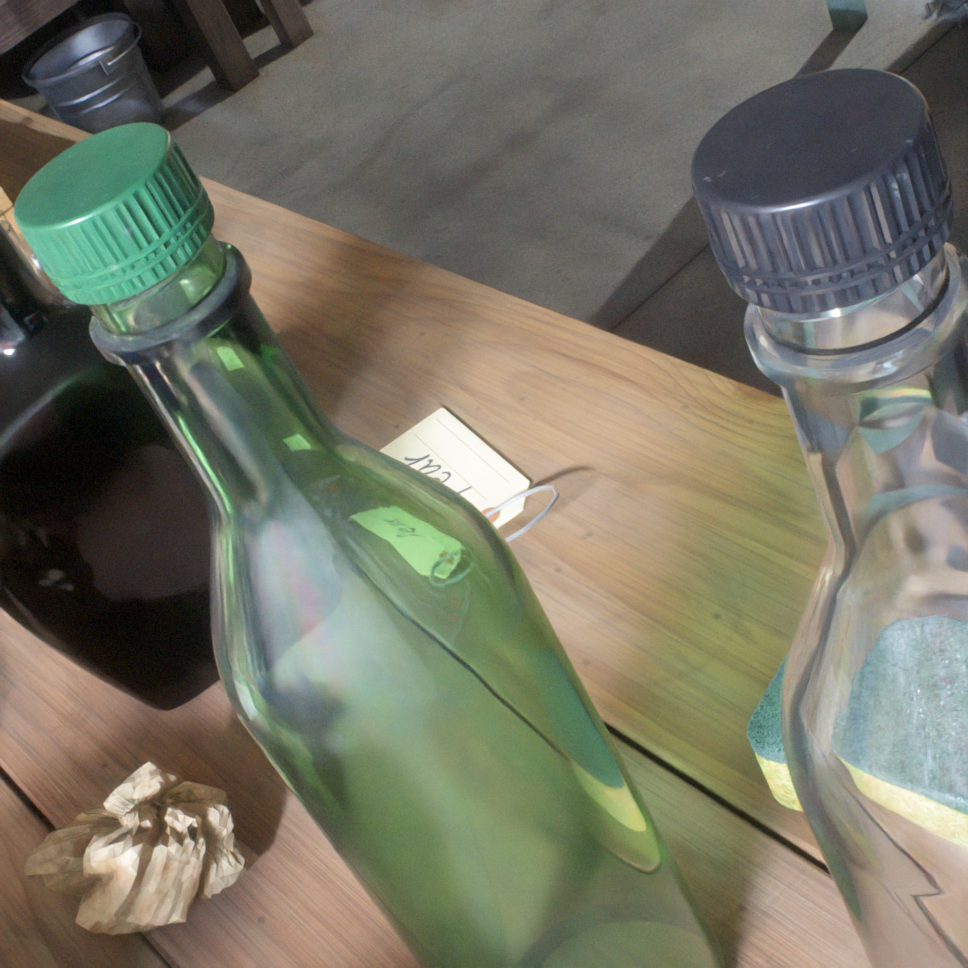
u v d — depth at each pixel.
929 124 0.220
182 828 0.535
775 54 2.454
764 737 0.485
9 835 0.626
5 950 0.584
